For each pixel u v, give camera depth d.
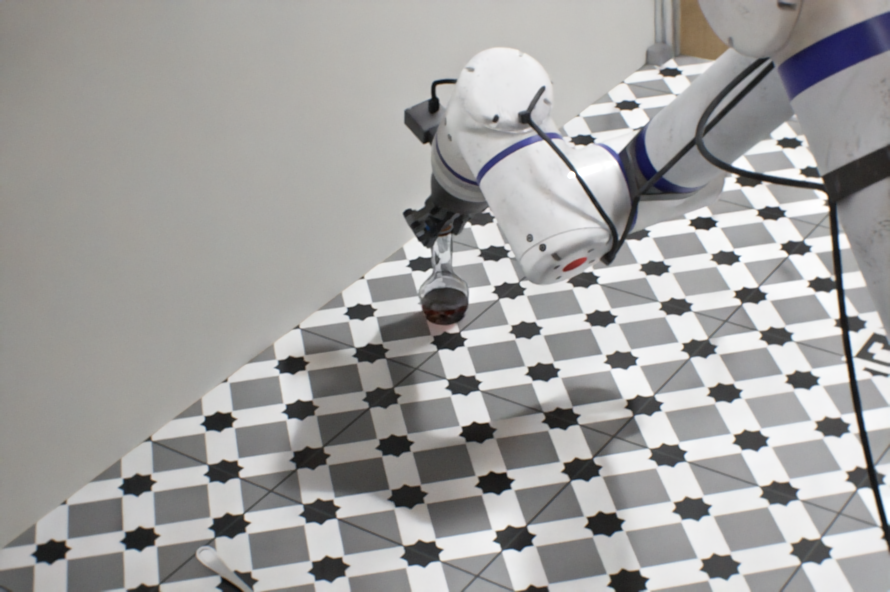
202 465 1.861
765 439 1.835
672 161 1.604
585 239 1.685
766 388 1.916
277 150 1.975
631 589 1.645
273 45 1.920
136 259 1.821
